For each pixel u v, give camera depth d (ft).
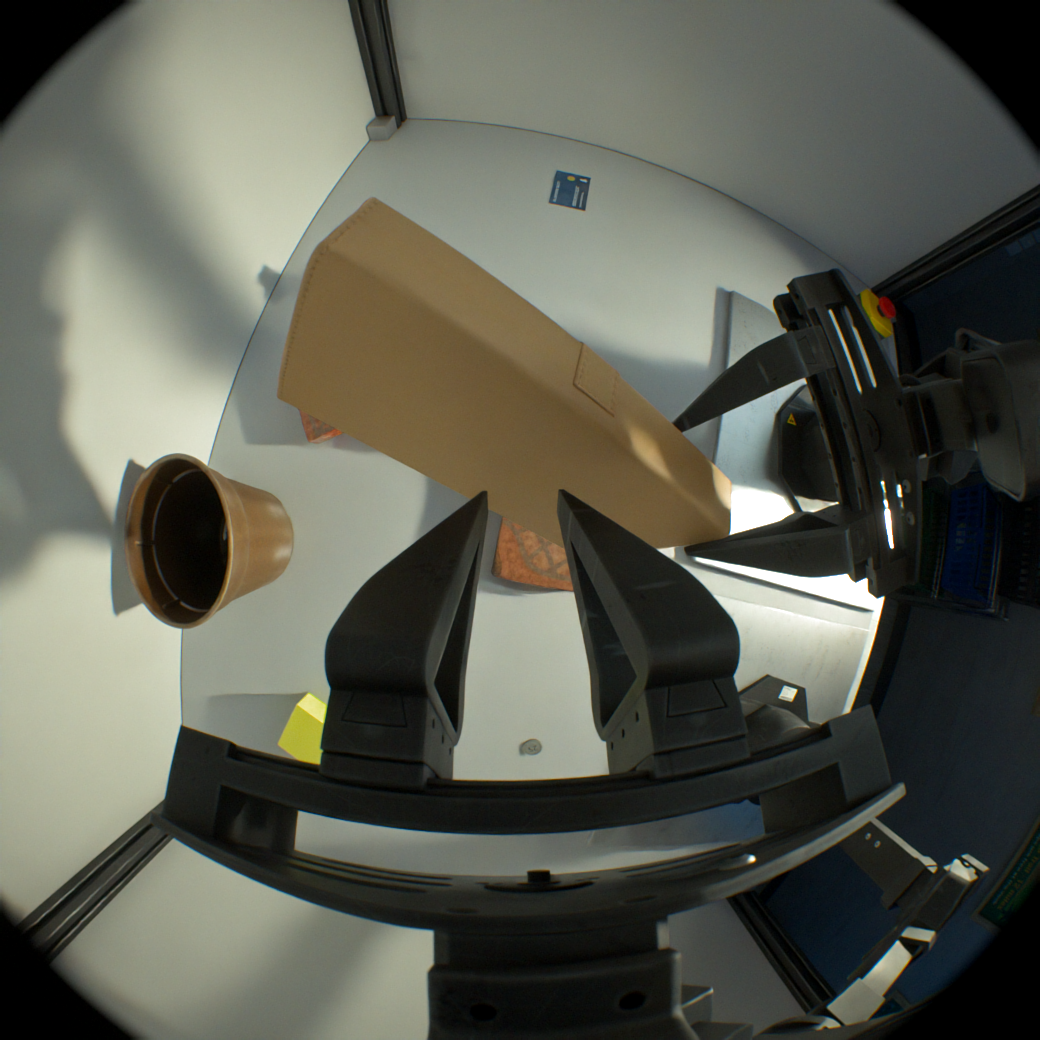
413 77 1.181
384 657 0.216
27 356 0.395
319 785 0.181
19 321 0.318
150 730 1.138
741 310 1.535
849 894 2.375
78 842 0.436
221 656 1.429
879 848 0.505
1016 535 2.026
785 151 1.076
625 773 0.198
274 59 0.552
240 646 1.436
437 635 0.241
